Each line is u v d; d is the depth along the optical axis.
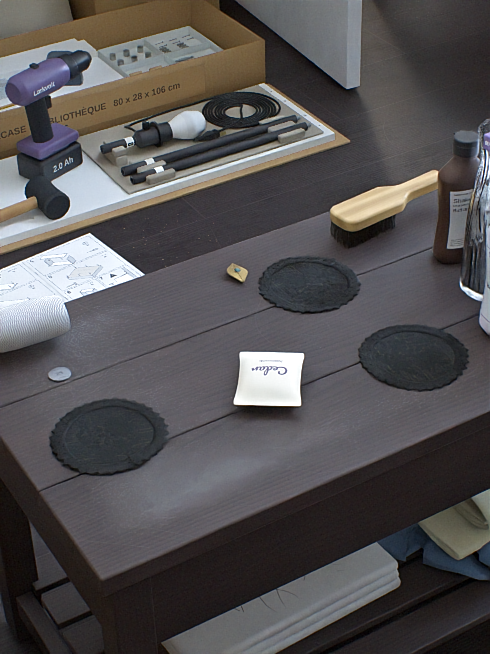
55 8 3.115
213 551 1.326
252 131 2.777
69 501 1.314
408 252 1.653
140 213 2.609
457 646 1.732
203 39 3.139
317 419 1.404
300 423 1.399
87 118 2.849
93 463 1.355
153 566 1.257
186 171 2.681
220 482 1.330
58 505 1.310
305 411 1.415
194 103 2.909
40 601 1.736
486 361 1.475
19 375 1.476
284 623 1.591
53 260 2.482
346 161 2.752
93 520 1.292
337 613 1.640
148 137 2.721
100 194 2.630
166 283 1.612
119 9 3.143
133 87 2.870
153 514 1.297
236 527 1.291
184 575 1.321
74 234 2.554
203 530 1.278
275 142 2.768
